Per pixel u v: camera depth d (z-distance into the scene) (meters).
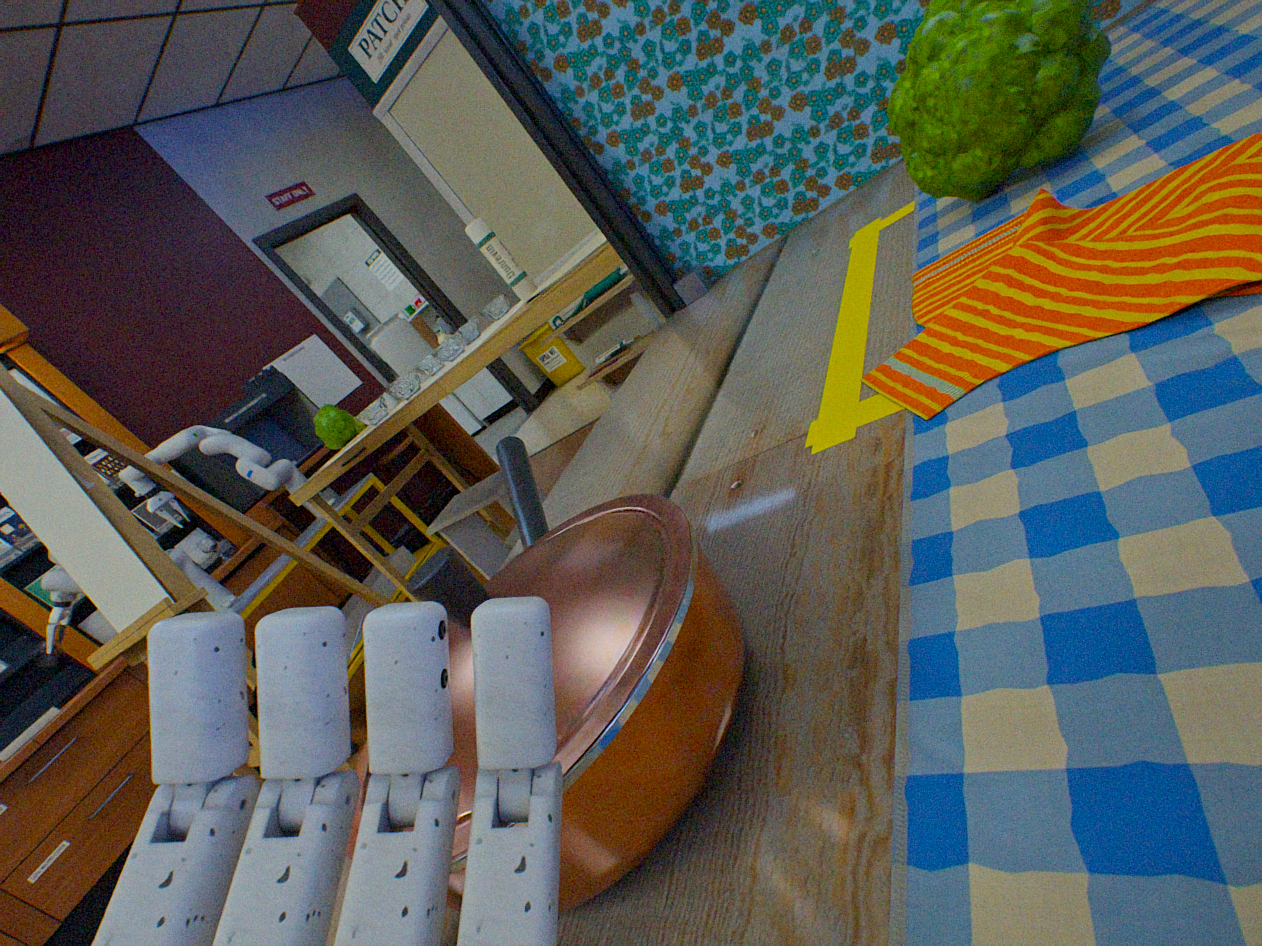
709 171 0.842
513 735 0.114
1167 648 0.172
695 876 0.213
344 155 4.918
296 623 0.115
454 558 0.258
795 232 0.841
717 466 0.446
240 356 3.799
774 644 0.273
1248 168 0.277
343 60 2.925
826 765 0.213
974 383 0.318
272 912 0.104
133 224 3.609
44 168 3.377
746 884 0.199
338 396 4.168
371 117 5.269
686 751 0.216
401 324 2.026
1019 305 0.343
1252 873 0.130
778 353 0.538
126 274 3.494
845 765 0.208
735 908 0.195
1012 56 0.411
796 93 0.756
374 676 0.114
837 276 0.592
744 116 0.789
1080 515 0.222
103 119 3.563
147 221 3.671
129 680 2.514
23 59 2.851
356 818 0.252
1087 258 0.333
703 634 0.229
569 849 0.201
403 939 0.101
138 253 3.576
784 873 0.194
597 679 0.213
